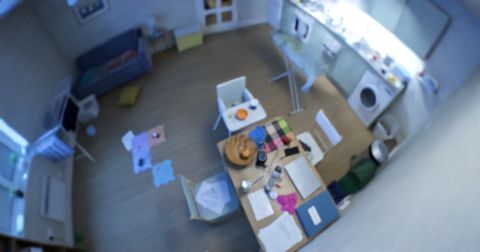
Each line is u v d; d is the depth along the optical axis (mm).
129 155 2299
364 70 2278
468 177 247
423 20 1231
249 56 3479
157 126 2558
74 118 1889
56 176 1677
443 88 1408
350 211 1209
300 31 3264
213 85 3022
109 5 2299
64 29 2017
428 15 1137
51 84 1908
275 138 1639
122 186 2052
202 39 3583
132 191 2030
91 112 2523
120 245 1649
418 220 362
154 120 2628
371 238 540
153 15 2909
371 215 775
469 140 355
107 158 2252
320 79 3189
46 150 1414
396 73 1980
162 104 2799
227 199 1619
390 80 1944
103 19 2422
